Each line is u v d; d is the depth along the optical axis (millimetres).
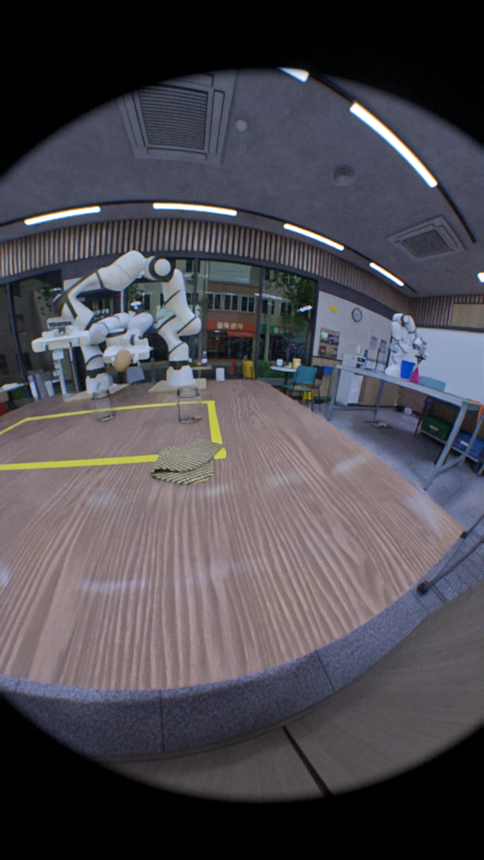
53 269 1335
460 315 1622
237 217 1764
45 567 108
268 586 153
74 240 1265
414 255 1751
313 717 194
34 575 95
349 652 414
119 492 244
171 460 320
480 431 1661
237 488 291
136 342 658
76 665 52
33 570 98
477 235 824
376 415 3466
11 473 207
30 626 57
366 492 291
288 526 228
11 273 999
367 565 169
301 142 583
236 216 1740
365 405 3998
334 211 1433
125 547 166
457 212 707
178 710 226
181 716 212
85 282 396
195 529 211
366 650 408
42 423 442
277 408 698
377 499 273
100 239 1428
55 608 80
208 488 284
